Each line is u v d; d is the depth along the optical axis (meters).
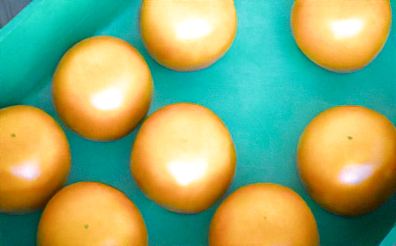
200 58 0.854
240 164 0.852
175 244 0.821
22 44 0.833
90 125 0.816
